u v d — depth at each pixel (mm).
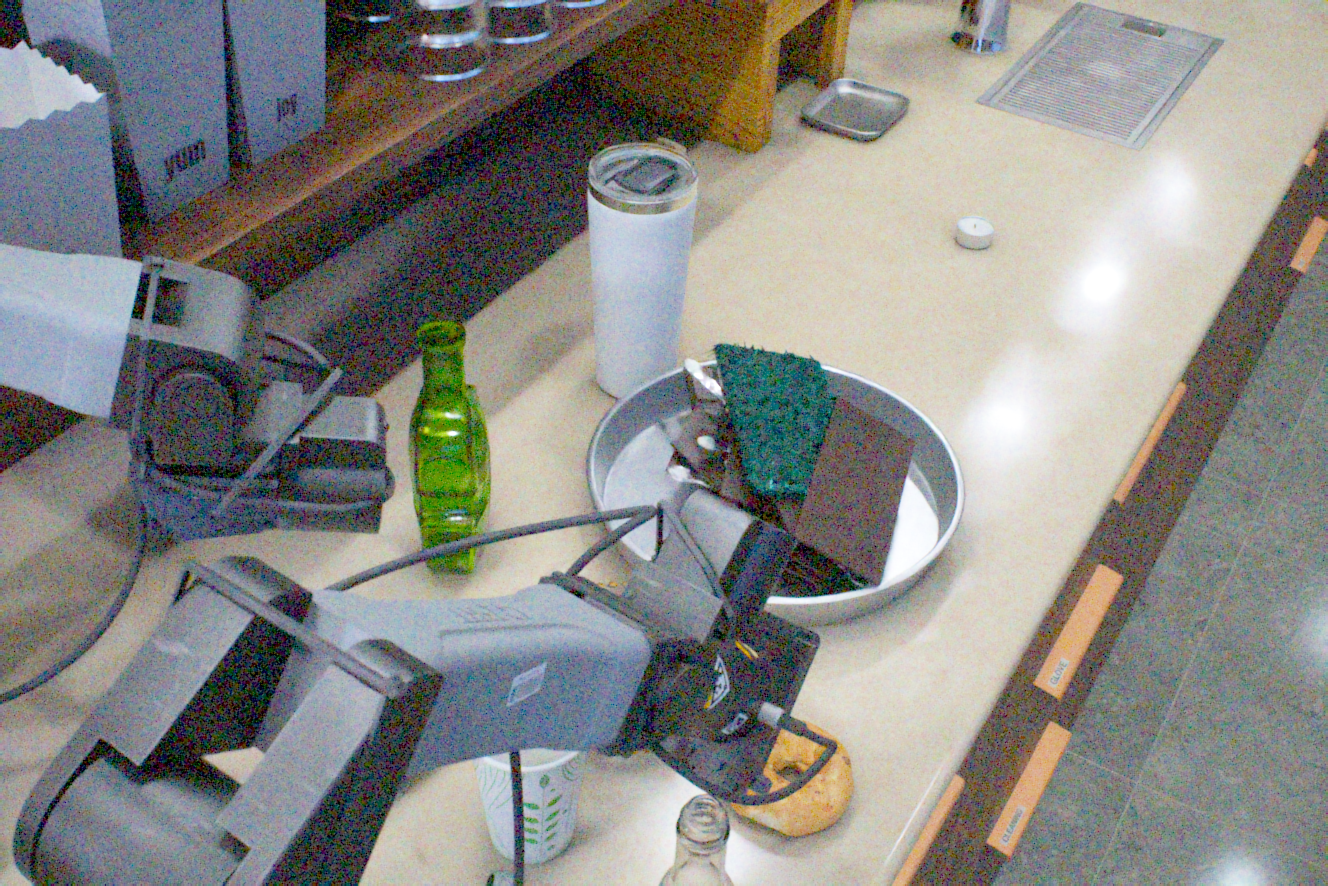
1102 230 1566
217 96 917
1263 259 2013
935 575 1147
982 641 1096
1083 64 1886
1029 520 1203
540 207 1545
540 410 1282
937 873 1318
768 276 1464
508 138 1651
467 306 1398
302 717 463
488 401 1288
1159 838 2081
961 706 1046
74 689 1018
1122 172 1667
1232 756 2201
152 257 713
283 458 740
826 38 1755
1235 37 1974
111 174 811
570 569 726
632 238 1180
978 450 1269
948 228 1553
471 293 1415
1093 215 1589
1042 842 2065
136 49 844
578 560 725
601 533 1165
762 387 1176
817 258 1495
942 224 1559
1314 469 2737
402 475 1207
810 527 1081
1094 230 1565
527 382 1311
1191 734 2230
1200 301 1469
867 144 1688
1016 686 1327
